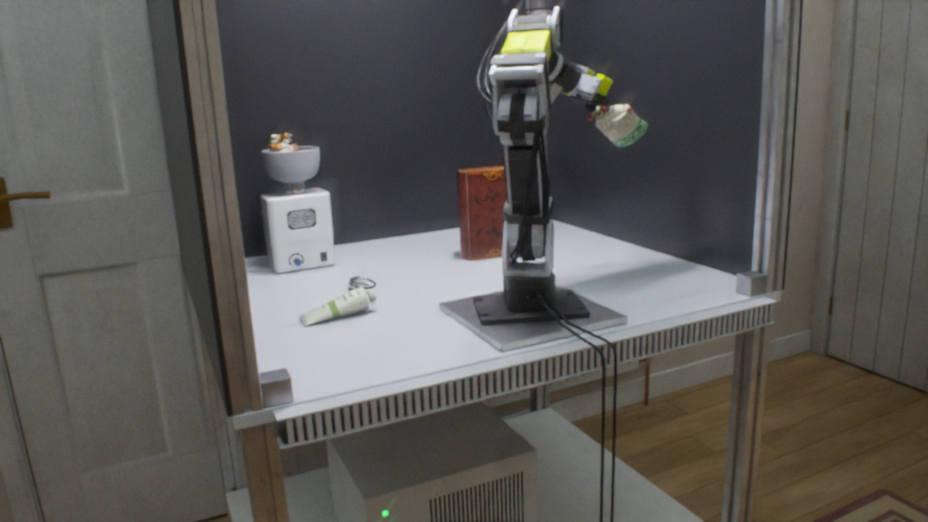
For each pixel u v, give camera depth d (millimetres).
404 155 1788
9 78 1560
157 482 1897
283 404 896
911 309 2531
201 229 805
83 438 1794
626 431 2390
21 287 1653
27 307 1668
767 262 1229
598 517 1558
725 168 1340
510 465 1440
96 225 1699
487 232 1549
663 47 1446
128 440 1843
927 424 2312
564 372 1040
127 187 1714
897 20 2416
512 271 1141
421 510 1369
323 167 1705
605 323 1108
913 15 2361
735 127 1302
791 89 1161
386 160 1770
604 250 1593
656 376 2606
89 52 1616
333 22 1641
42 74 1583
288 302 1316
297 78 1633
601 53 1639
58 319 1711
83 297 1722
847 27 2583
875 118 2554
